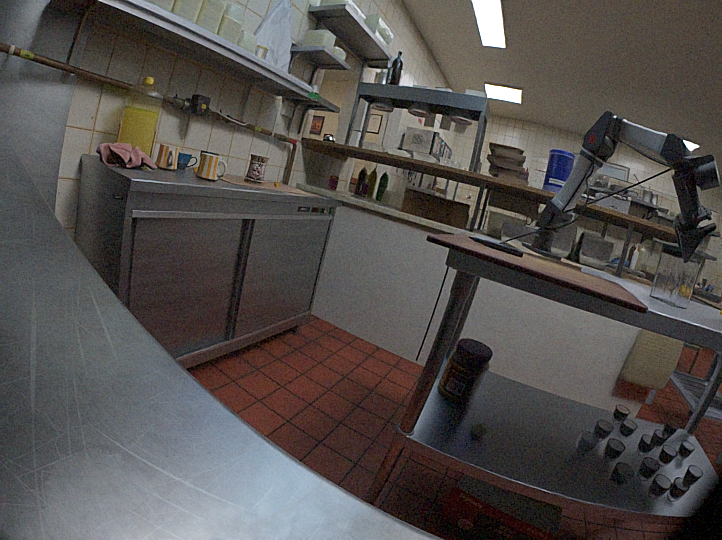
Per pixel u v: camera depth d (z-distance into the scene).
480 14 2.674
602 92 3.179
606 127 0.677
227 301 1.309
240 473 0.062
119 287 0.842
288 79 1.522
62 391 0.064
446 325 0.653
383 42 2.380
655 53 1.924
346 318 2.101
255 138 1.880
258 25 1.637
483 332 1.648
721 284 2.942
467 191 6.153
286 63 1.852
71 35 0.886
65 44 0.879
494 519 0.645
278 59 1.806
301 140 2.251
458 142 6.262
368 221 2.045
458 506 0.727
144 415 0.070
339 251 2.145
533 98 4.345
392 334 1.931
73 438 0.052
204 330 1.228
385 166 3.724
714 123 2.200
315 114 6.083
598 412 0.797
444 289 1.781
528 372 1.493
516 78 3.904
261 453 0.071
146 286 0.957
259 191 1.257
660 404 1.401
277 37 1.720
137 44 1.128
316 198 1.592
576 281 0.480
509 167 1.568
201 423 0.075
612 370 1.239
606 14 1.865
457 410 0.806
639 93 2.720
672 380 1.226
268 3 1.639
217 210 1.120
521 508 0.638
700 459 0.413
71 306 0.103
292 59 1.924
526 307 1.535
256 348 1.630
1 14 0.630
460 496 0.732
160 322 1.032
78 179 1.080
